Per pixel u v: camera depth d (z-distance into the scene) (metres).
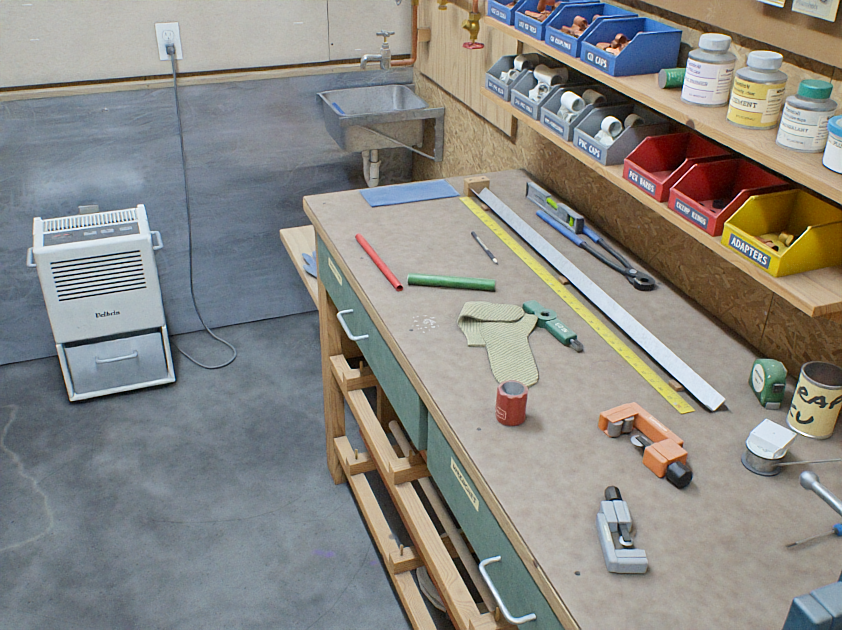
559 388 1.421
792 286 1.222
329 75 2.878
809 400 1.292
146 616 2.068
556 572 1.078
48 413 2.748
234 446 2.621
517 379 1.432
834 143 1.136
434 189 2.146
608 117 1.648
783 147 1.230
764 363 1.379
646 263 1.819
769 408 1.379
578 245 1.876
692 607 1.034
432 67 2.747
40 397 2.820
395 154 3.114
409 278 1.710
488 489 1.218
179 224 2.949
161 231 2.939
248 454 2.589
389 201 2.077
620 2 1.752
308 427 2.706
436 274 1.761
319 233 1.993
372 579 2.178
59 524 2.327
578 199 2.051
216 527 2.326
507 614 1.142
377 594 2.137
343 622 2.062
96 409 2.769
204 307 3.144
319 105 2.917
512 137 2.330
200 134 2.820
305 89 2.872
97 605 2.094
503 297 1.683
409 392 1.526
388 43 2.927
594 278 1.757
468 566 1.908
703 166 1.440
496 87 2.008
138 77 2.702
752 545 1.123
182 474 2.508
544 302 1.668
